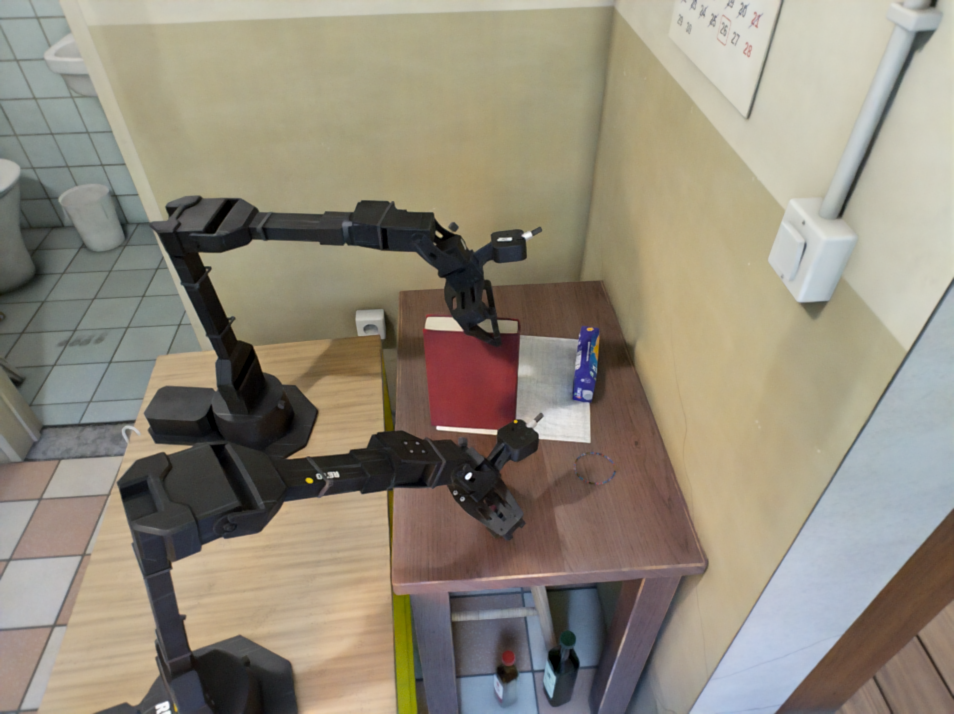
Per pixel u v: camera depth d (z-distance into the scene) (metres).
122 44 1.228
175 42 1.231
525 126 1.388
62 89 2.645
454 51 1.275
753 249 0.741
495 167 1.448
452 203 1.503
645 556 0.935
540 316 1.344
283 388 1.158
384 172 1.439
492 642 1.585
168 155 1.381
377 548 1.001
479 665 1.545
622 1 1.181
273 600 0.942
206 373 1.298
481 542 0.957
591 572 0.920
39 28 2.489
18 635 1.622
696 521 0.965
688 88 0.903
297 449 1.141
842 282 0.582
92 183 2.928
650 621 1.087
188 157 1.386
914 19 0.455
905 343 0.508
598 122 1.391
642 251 1.148
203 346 1.754
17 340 2.464
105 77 1.269
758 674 0.954
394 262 1.605
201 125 1.341
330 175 1.435
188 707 0.684
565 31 1.262
